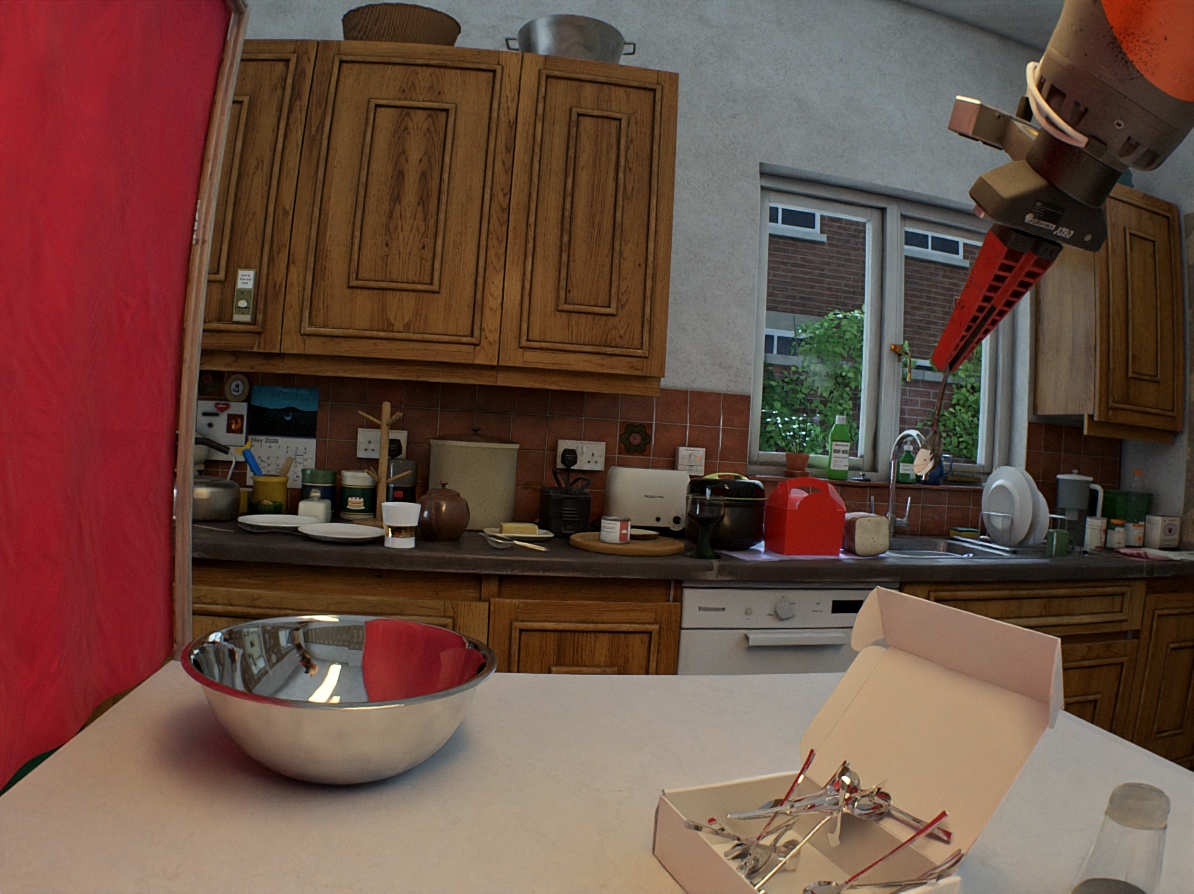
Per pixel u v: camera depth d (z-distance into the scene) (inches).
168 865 20.78
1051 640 19.97
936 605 24.67
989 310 19.70
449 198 77.12
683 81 94.63
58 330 27.18
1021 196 16.21
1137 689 81.31
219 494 73.23
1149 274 92.78
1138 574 79.18
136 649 36.26
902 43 99.77
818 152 97.99
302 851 23.16
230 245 73.60
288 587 66.53
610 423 94.36
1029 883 22.01
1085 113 14.30
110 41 27.14
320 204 74.88
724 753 34.53
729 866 20.33
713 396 96.36
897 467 103.16
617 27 92.94
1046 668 20.36
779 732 37.39
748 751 34.83
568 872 23.65
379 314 76.45
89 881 18.87
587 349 79.70
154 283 36.55
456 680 34.35
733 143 96.00
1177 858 22.05
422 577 68.47
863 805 23.28
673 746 35.21
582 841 25.81
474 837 25.54
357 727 25.75
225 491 73.90
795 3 96.85
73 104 25.78
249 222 73.83
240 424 86.28
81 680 30.13
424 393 90.60
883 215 105.20
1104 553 86.94
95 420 31.88
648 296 80.53
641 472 85.55
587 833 26.43
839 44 98.10
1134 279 92.24
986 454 109.54
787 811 24.18
